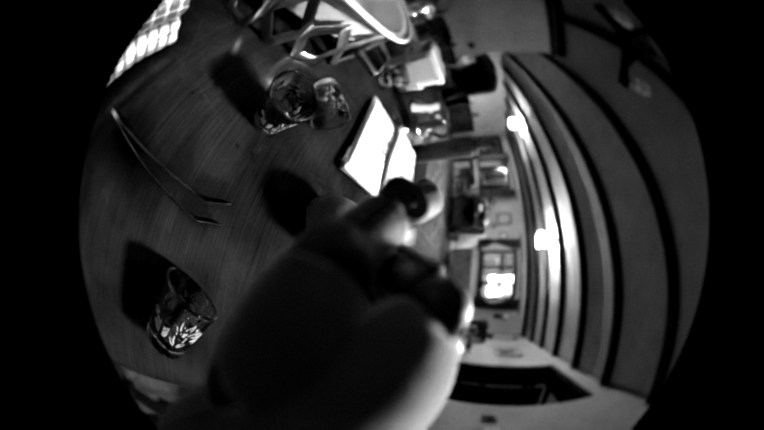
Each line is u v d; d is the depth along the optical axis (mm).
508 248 4260
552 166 2135
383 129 311
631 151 394
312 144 184
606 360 373
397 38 143
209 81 65
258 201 132
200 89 60
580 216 1376
